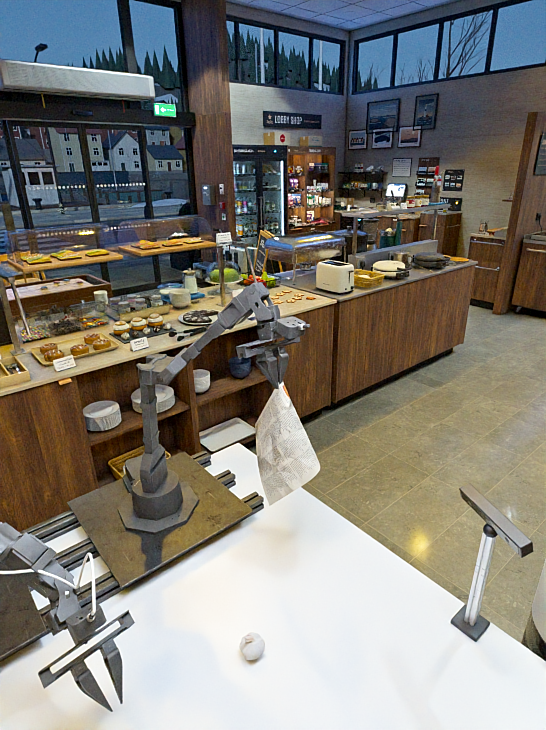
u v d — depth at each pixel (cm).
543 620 100.4
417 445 306.3
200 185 686.4
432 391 377.9
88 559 116.2
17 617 97.3
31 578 76.2
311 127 804.5
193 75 628.3
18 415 195.4
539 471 279.0
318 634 97.8
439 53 699.9
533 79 612.2
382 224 786.0
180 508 126.2
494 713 83.4
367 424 331.7
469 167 706.3
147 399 112.4
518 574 209.8
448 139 719.3
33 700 86.5
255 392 313.0
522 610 193.0
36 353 224.0
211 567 114.5
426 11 693.4
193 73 627.1
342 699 85.9
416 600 105.1
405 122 766.1
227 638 97.3
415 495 260.4
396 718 82.9
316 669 91.1
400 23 728.4
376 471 281.1
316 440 313.4
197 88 629.2
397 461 290.2
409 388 383.5
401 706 84.7
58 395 204.0
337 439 314.2
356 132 841.5
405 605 103.9
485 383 390.2
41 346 223.2
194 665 92.1
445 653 93.7
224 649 95.1
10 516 206.0
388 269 353.2
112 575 108.1
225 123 607.5
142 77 566.3
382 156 816.2
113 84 547.6
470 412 345.5
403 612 102.3
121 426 237.7
